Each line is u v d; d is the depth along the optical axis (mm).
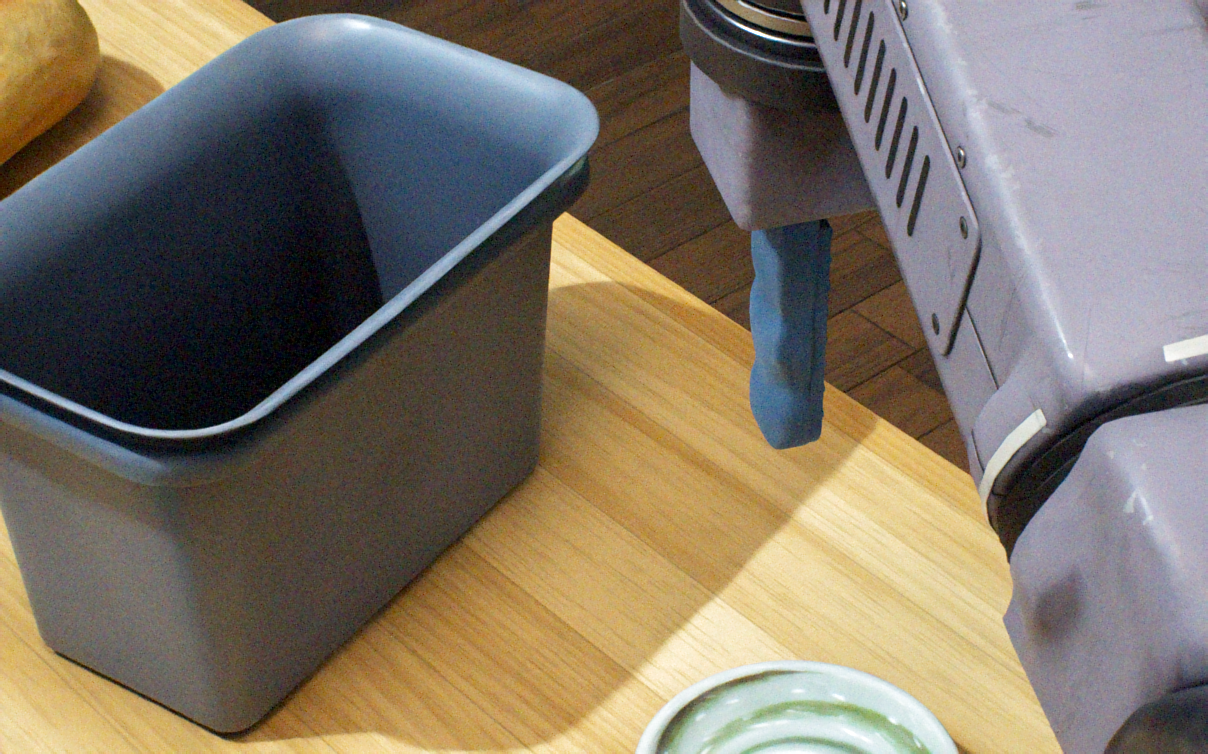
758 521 995
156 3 1272
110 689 934
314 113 990
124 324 939
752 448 1026
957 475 1013
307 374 832
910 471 1015
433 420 936
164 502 845
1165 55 543
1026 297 518
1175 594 476
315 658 930
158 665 909
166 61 1235
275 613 899
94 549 891
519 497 1007
